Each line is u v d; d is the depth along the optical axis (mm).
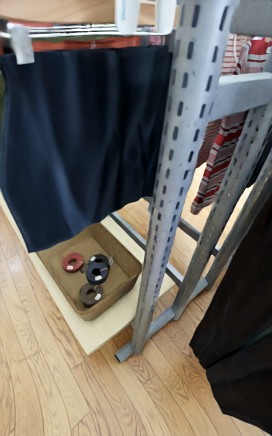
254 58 722
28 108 311
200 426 829
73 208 486
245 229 891
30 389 875
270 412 514
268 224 422
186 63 229
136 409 848
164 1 268
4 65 270
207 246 698
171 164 311
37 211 421
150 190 634
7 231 1479
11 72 278
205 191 1062
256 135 447
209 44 211
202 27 202
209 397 887
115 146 457
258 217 439
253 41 665
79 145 409
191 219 1654
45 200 417
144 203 1755
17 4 246
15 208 388
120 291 771
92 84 348
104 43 417
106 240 953
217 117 315
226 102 308
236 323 562
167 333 1081
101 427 809
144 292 581
